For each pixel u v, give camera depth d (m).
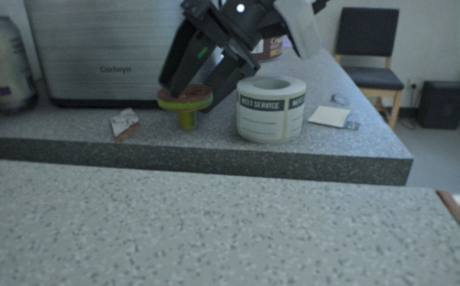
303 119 0.363
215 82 0.356
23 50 0.392
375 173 0.288
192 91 0.333
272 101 0.284
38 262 0.152
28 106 0.413
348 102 0.406
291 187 0.206
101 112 0.399
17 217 0.184
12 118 0.389
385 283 0.137
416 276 0.139
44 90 0.499
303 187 0.206
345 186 0.206
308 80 0.514
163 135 0.331
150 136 0.330
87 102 0.402
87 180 0.220
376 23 2.117
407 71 2.373
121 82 0.383
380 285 0.136
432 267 0.143
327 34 2.331
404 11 2.162
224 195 0.200
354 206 0.187
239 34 0.298
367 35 2.167
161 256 0.155
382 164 0.282
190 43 0.272
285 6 0.253
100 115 0.389
